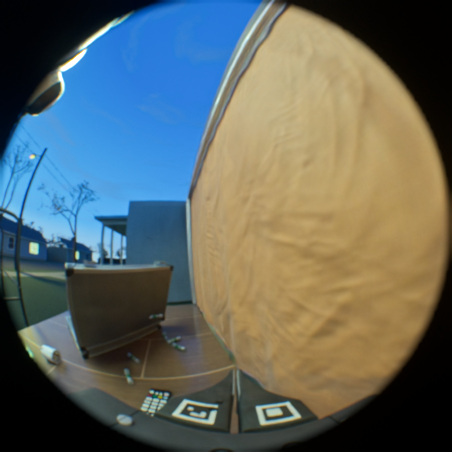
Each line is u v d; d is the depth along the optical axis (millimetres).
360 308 56
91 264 195
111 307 235
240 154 249
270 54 101
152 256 2919
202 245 583
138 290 325
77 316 141
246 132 214
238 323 242
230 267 282
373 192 54
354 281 68
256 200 202
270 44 89
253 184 208
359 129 50
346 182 77
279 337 128
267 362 148
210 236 461
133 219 2957
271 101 144
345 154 71
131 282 301
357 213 70
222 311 344
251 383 54
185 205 3511
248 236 236
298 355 92
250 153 208
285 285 134
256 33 82
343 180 80
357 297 62
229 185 304
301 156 118
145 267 353
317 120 89
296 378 78
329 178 93
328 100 65
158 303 407
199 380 175
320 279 96
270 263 166
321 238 101
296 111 111
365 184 59
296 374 81
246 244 243
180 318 558
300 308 109
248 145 212
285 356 108
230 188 300
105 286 226
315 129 95
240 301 247
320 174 102
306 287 107
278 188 150
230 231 291
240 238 263
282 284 139
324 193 100
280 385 94
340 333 65
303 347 90
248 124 204
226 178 317
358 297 61
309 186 112
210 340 366
